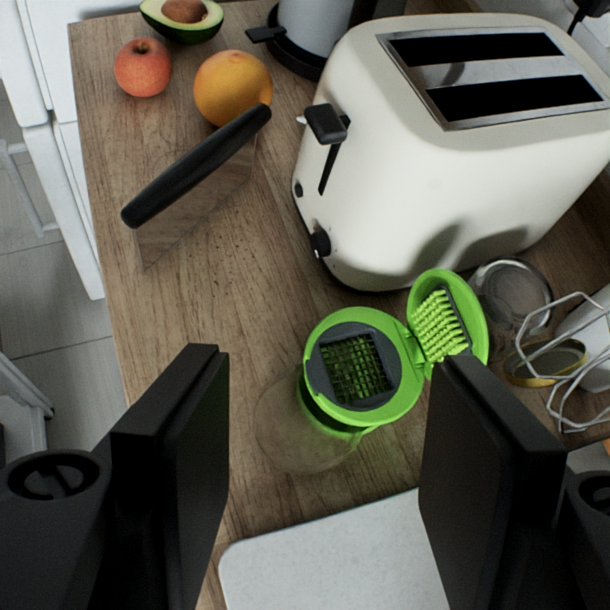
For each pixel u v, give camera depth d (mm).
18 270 1393
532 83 382
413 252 413
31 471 52
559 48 406
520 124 345
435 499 82
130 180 503
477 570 59
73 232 1061
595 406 466
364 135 351
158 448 56
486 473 59
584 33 531
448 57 406
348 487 401
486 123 338
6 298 1350
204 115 518
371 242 403
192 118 552
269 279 475
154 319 441
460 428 72
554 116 358
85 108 538
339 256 444
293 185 498
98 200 487
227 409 92
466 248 443
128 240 472
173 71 583
